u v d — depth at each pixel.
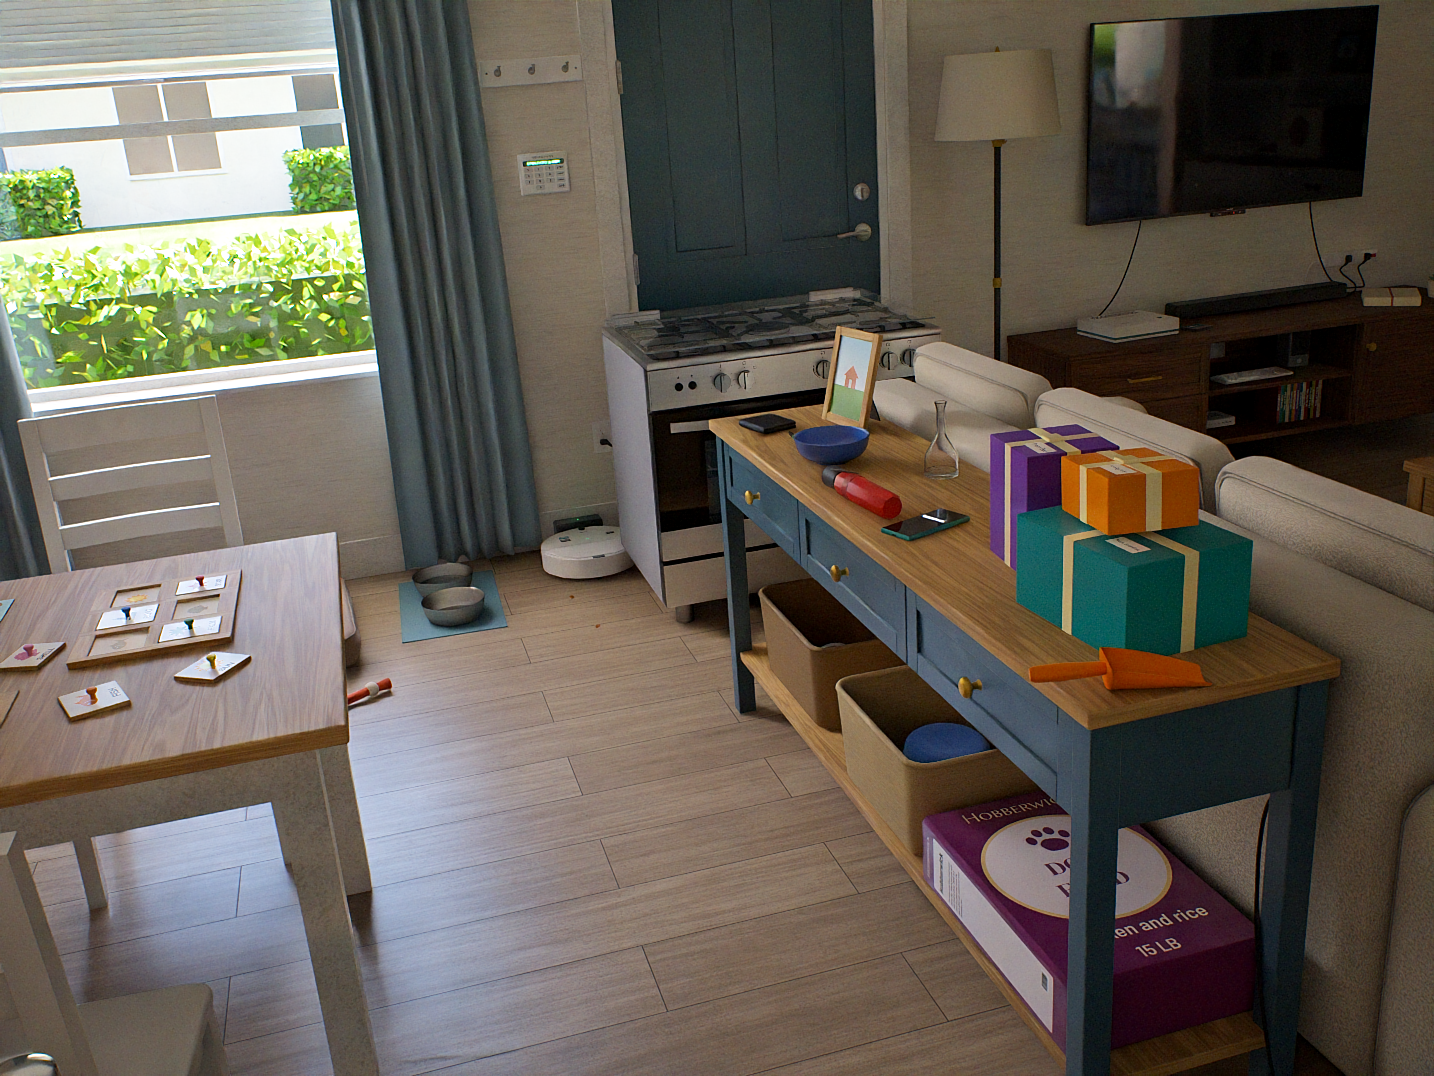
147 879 2.809
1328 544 1.923
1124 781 1.675
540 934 2.529
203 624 2.114
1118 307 5.096
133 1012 1.677
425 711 3.500
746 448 2.885
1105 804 1.669
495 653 3.837
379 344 4.244
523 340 4.475
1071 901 1.750
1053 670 1.657
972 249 4.849
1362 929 1.790
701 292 4.605
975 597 1.979
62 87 3.892
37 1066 0.738
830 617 3.238
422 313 4.250
